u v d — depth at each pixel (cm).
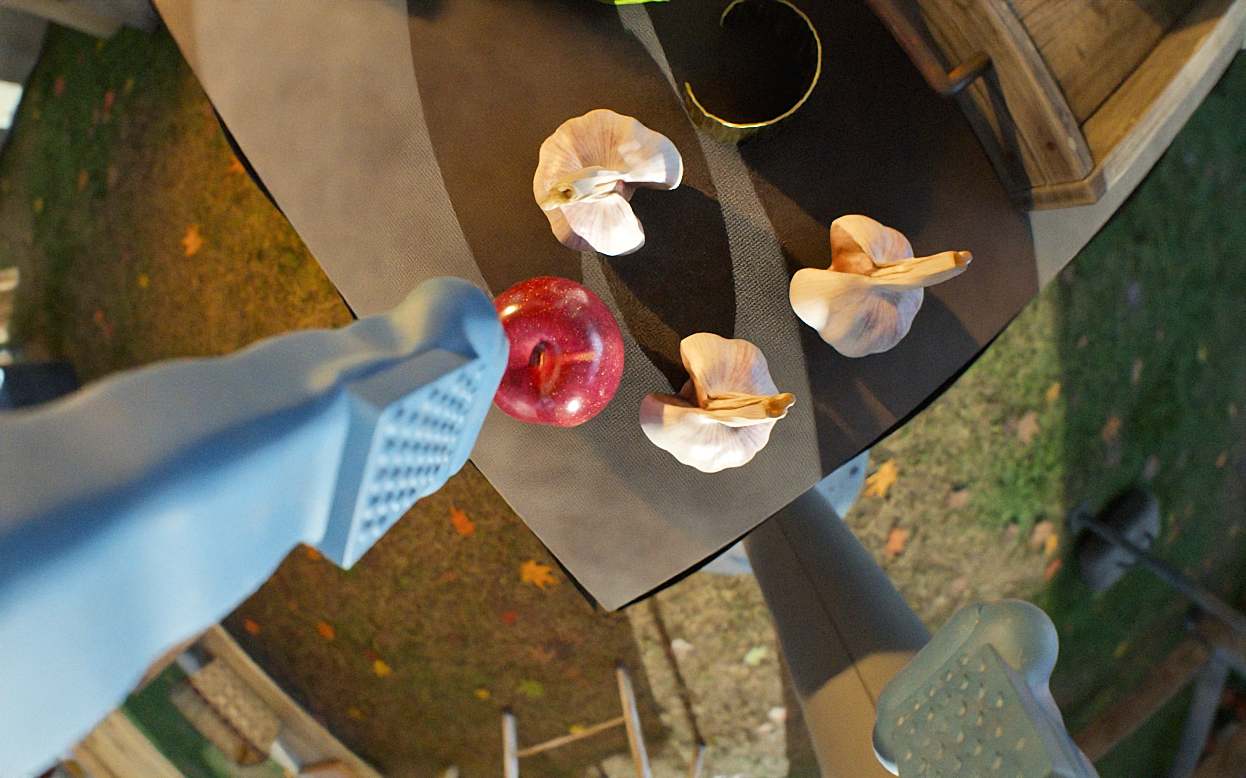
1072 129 10.4
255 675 106.2
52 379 107.1
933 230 16.6
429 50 17.9
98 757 52.3
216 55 19.1
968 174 15.7
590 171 13.4
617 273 19.2
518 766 124.0
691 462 17.3
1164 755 92.6
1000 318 16.8
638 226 16.1
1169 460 70.5
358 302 21.1
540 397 16.3
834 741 26.4
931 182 16.1
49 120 96.9
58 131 97.5
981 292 16.8
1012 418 78.8
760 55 16.1
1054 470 79.2
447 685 118.3
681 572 23.0
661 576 22.2
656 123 17.5
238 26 18.5
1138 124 9.3
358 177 19.7
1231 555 68.8
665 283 19.0
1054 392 75.7
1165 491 72.1
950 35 12.5
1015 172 14.1
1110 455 74.9
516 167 18.7
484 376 7.2
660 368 19.9
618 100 17.5
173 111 89.9
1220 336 59.8
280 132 19.7
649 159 14.4
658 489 21.1
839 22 15.1
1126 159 9.9
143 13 76.8
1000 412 79.3
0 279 100.8
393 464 5.1
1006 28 10.1
